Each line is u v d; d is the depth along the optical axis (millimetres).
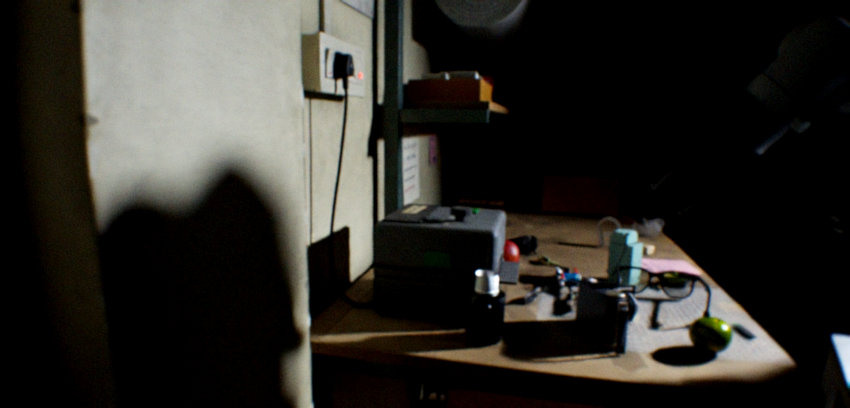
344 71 742
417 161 1450
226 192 441
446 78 1122
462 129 2257
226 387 455
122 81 317
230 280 455
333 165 863
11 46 299
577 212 1664
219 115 424
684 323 769
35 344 339
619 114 5495
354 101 941
